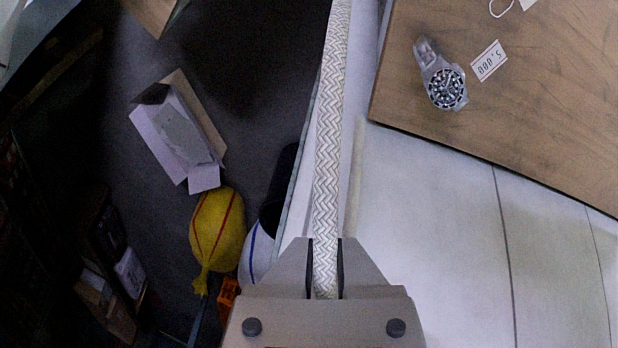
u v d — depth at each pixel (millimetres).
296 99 1364
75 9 1244
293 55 1242
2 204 1879
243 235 1776
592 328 267
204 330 3542
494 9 280
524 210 374
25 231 2583
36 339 2702
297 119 1426
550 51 280
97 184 2126
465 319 280
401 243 325
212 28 1230
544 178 387
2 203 1879
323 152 141
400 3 309
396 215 345
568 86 294
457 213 357
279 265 138
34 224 2442
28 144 2175
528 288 304
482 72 328
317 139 144
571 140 335
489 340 267
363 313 96
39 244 2730
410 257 317
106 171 2028
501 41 298
